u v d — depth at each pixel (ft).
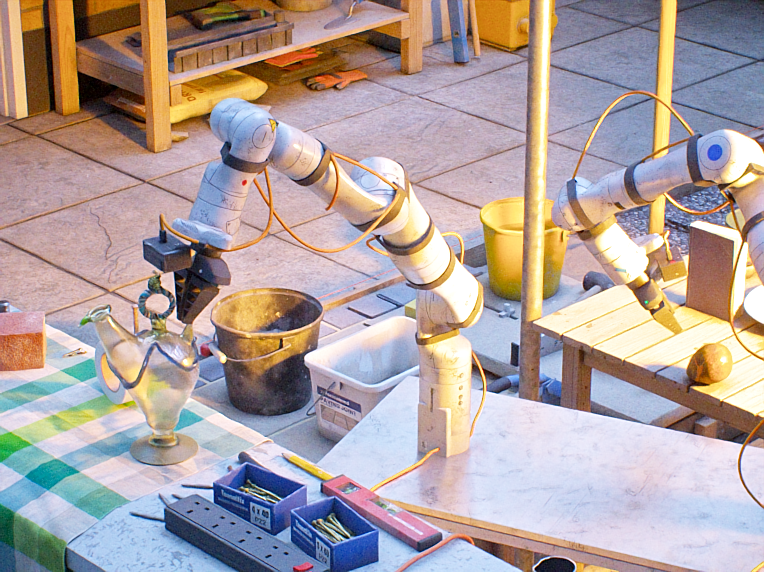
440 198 22.182
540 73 13.279
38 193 22.295
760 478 12.225
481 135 23.907
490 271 18.958
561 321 13.882
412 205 11.266
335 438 16.470
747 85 25.494
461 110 24.689
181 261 10.194
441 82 25.590
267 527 9.965
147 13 22.721
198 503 10.010
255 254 20.840
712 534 11.659
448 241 21.150
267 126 10.133
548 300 18.908
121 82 23.836
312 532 9.707
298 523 9.807
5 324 11.546
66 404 11.164
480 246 20.030
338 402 16.264
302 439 16.543
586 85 25.470
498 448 12.548
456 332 12.254
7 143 23.704
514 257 18.656
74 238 21.197
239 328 17.273
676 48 26.799
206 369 17.651
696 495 12.047
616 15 28.087
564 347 13.957
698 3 28.566
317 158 10.484
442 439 12.408
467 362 12.293
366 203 10.744
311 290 20.076
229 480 10.188
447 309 12.064
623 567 11.525
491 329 18.362
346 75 25.581
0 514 10.368
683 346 13.544
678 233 20.977
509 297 18.894
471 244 20.015
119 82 23.864
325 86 25.293
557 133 23.970
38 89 24.460
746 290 14.331
